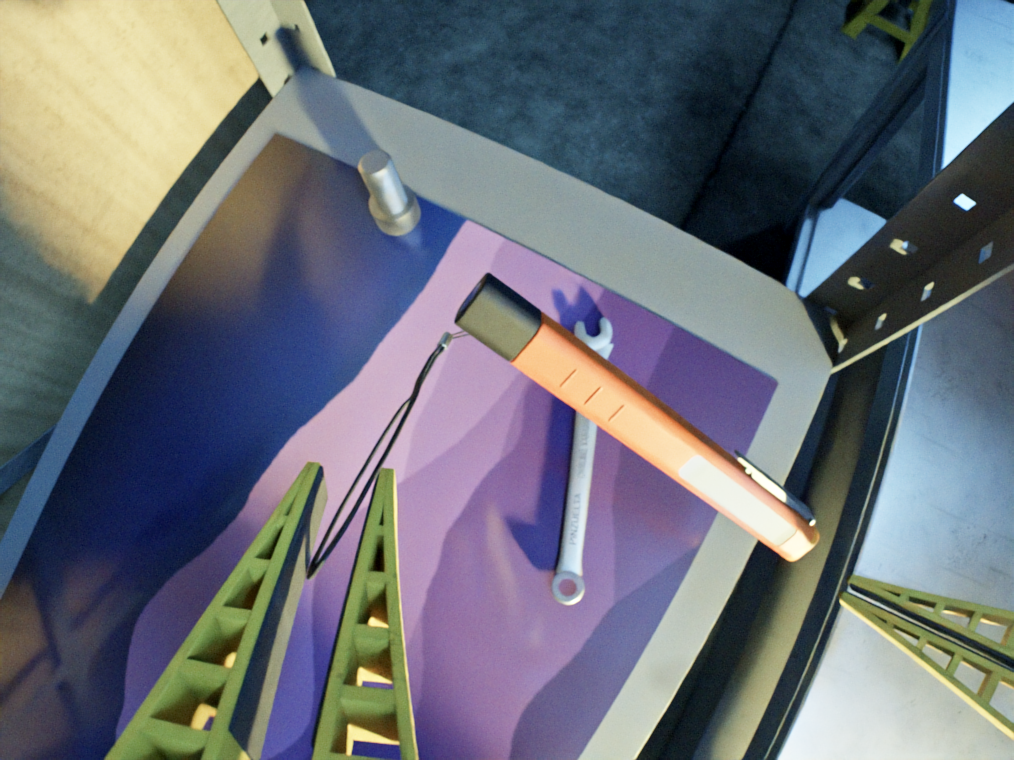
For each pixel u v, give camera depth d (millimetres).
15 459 347
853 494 397
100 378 375
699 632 323
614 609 328
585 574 333
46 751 313
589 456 343
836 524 650
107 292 405
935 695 320
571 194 389
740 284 370
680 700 704
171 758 102
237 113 438
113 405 369
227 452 358
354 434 357
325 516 347
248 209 398
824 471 665
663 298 369
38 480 360
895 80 586
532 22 1139
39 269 332
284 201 397
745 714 605
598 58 1109
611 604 328
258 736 113
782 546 240
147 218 408
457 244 383
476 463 350
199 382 370
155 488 354
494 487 347
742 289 369
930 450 359
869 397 683
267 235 392
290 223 393
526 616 329
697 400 353
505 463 350
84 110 305
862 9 1056
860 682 327
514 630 327
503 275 377
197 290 385
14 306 325
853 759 315
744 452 345
